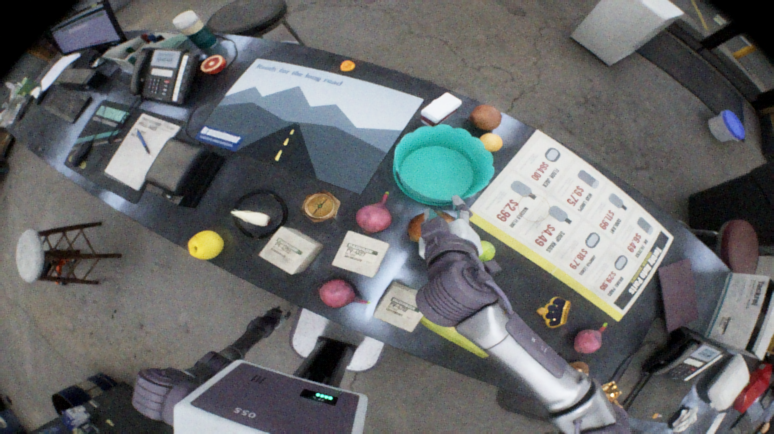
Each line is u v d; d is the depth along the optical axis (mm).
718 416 824
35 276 1093
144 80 661
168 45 668
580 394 325
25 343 1811
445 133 664
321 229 762
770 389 815
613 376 794
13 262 1749
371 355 1539
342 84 731
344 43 1661
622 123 1706
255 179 751
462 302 352
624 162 1727
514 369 354
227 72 724
